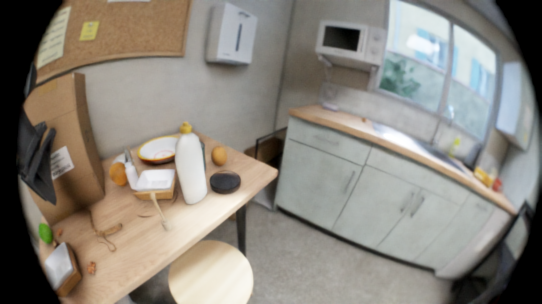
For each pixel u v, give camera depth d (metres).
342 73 1.168
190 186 0.332
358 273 0.822
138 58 0.401
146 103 0.526
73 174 0.151
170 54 0.518
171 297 0.495
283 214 1.308
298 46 1.268
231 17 0.597
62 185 0.112
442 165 0.511
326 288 0.733
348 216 0.932
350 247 1.038
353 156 0.802
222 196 0.410
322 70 1.247
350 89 1.176
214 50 0.653
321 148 0.890
